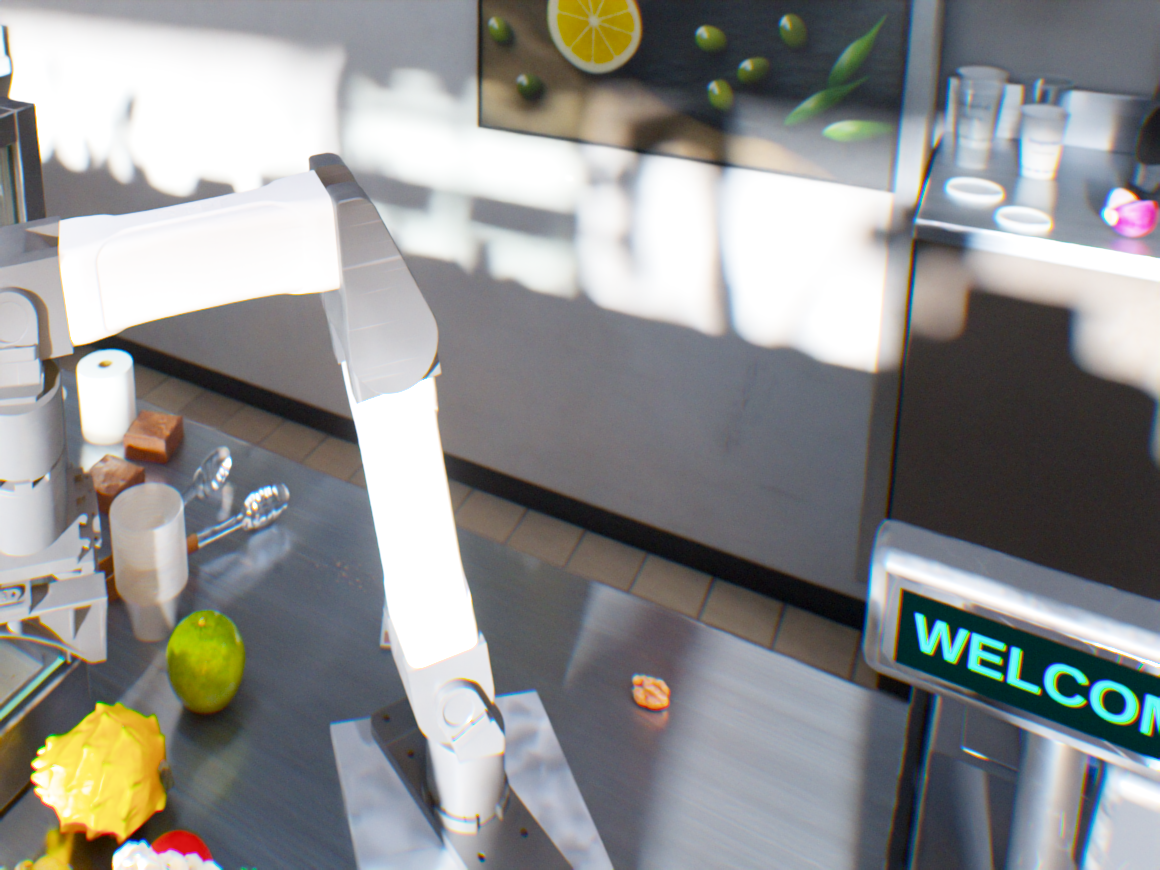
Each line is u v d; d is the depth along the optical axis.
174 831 0.813
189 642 0.961
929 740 0.678
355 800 0.873
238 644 0.974
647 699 0.961
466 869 0.804
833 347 2.283
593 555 2.640
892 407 2.237
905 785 0.742
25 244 0.693
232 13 3.065
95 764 0.841
